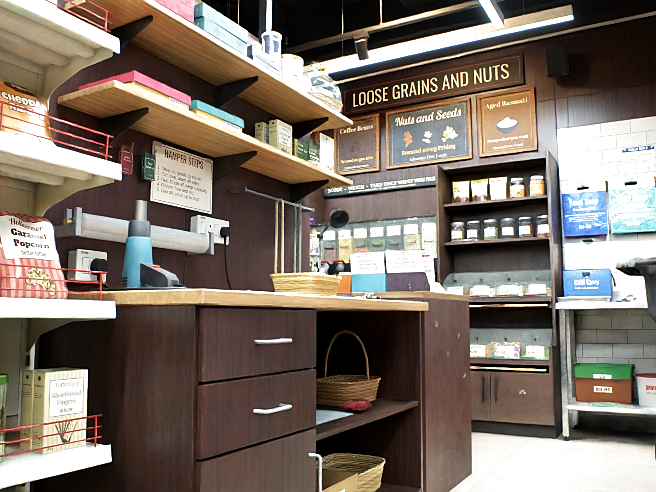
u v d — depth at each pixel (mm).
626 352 4098
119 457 1378
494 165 4511
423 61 5055
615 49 4328
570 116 4446
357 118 5344
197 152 2162
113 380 1413
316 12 5716
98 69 1790
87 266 1665
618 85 4295
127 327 1406
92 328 1468
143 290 1382
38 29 1343
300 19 5803
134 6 1669
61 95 1672
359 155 5309
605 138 4307
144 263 1566
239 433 1385
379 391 2523
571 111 4446
